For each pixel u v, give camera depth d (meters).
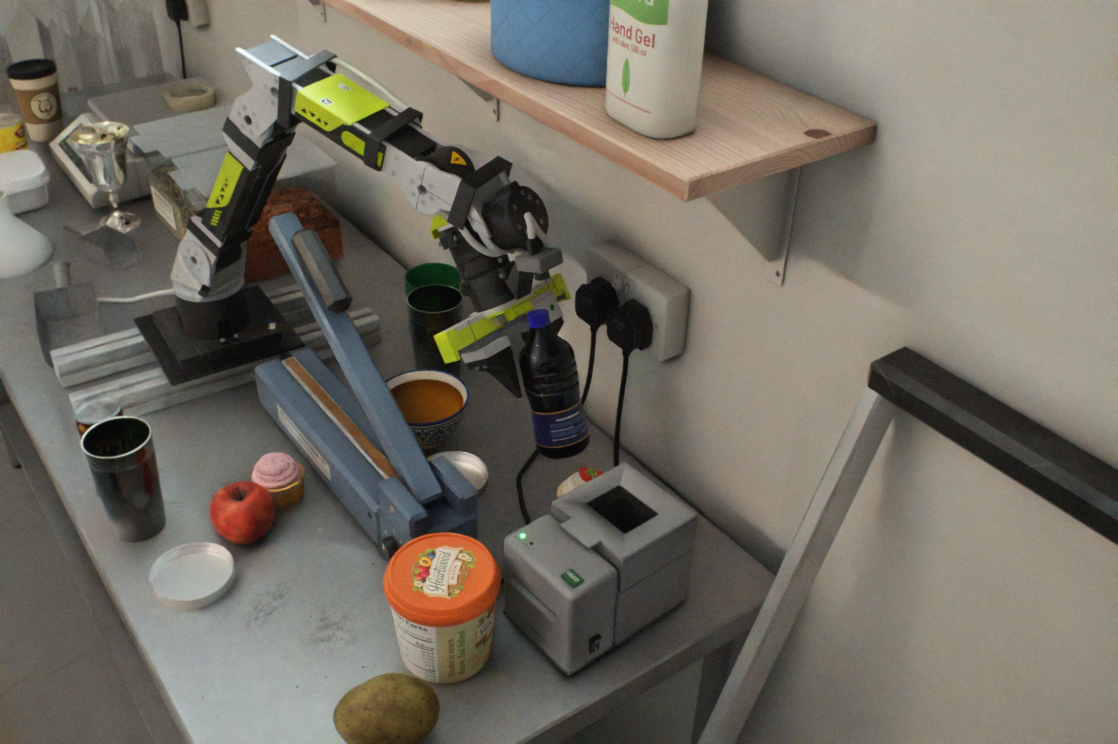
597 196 1.305
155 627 1.132
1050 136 0.800
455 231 1.151
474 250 1.159
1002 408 0.898
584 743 1.860
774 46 0.996
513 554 1.082
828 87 0.959
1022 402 0.897
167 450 1.374
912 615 1.089
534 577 1.065
